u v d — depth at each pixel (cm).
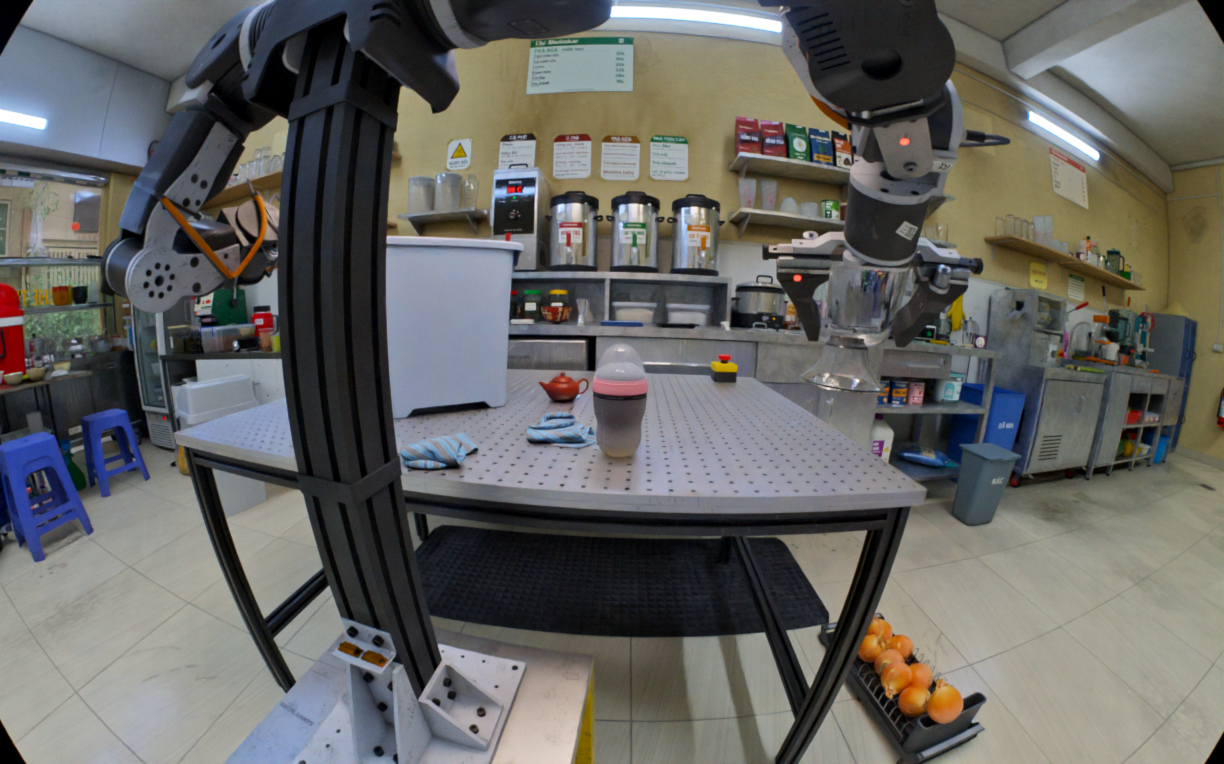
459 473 46.1
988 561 114.6
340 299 22.4
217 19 129.4
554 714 36.0
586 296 209.1
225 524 55.5
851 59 11.2
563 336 159.0
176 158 17.6
